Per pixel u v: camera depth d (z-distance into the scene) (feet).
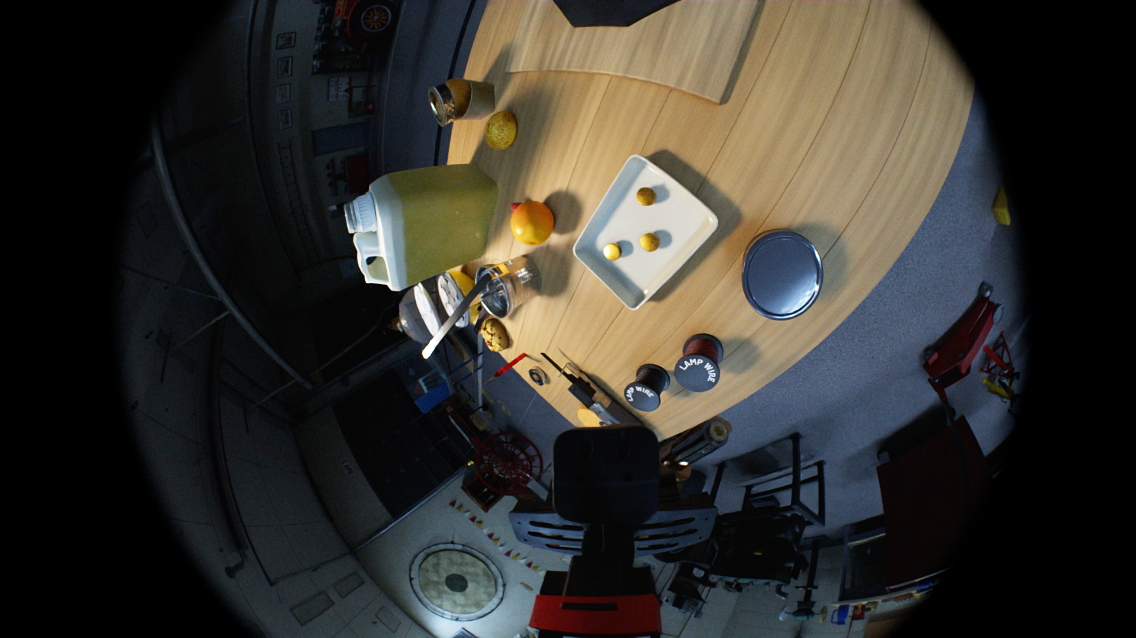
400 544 8.725
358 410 15.377
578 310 1.271
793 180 0.428
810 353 2.340
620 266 0.991
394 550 7.999
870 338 1.471
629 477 0.256
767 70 0.285
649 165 0.717
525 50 0.671
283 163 7.917
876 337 1.381
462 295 1.701
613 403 1.357
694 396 1.013
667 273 0.863
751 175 0.519
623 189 0.826
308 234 15.242
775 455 3.185
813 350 2.291
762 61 0.275
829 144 0.282
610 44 0.497
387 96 8.018
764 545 1.586
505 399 11.214
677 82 0.475
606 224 0.945
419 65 4.961
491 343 1.932
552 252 1.212
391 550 7.853
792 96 0.285
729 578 1.527
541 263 1.297
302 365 14.162
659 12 0.324
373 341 21.219
